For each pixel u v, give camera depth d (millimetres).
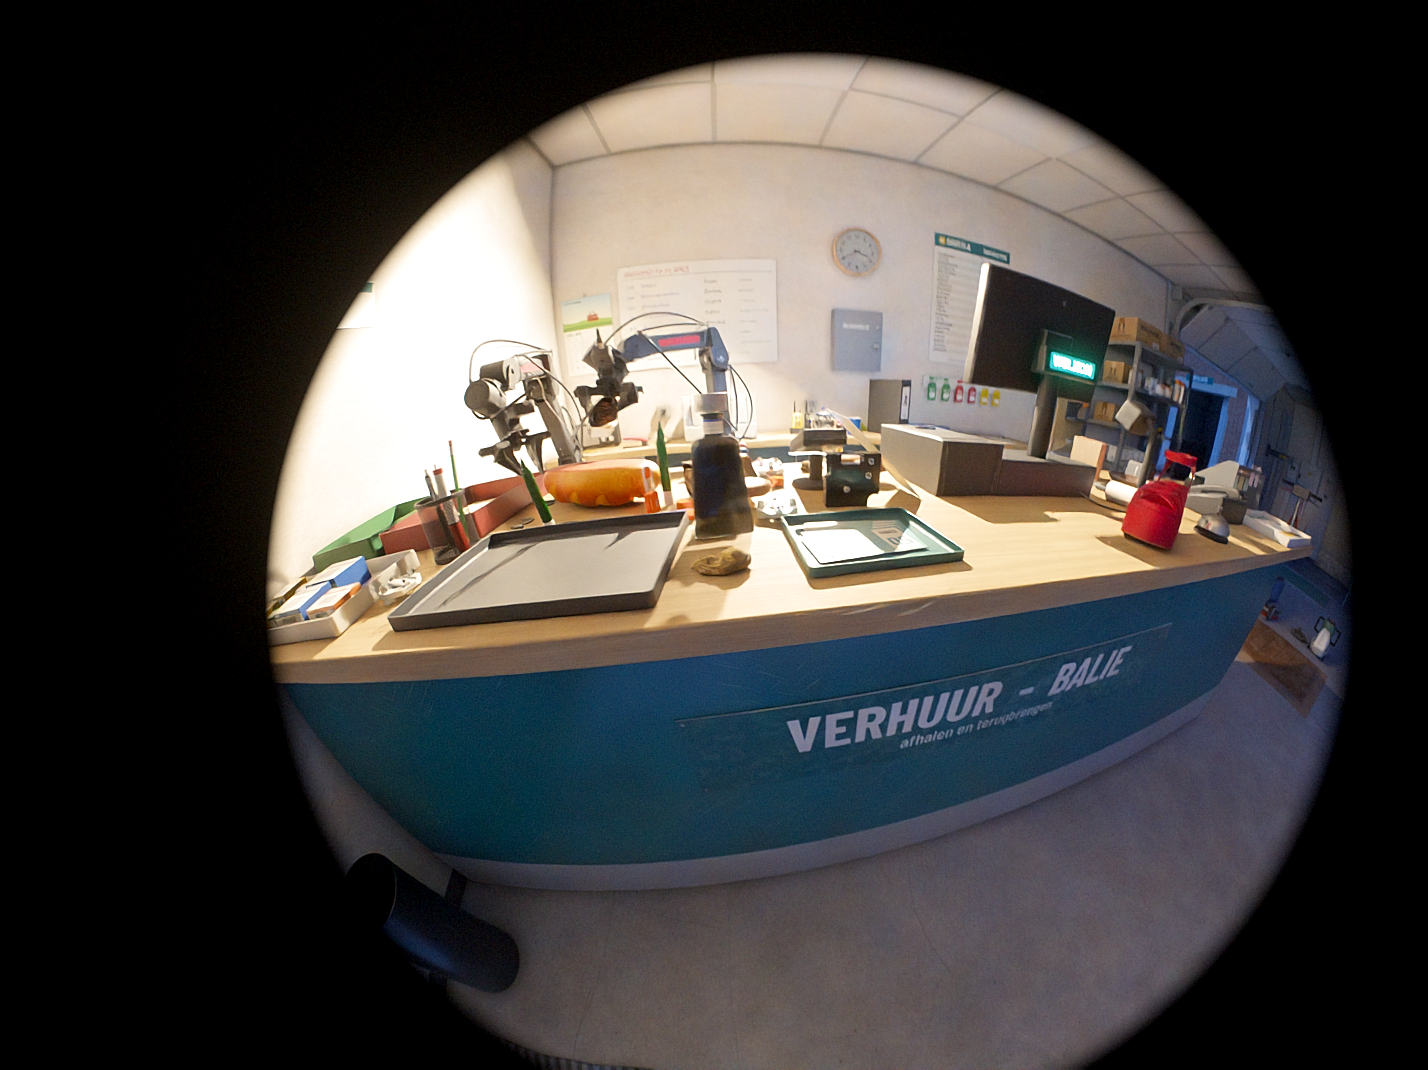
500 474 1216
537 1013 450
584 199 1200
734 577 368
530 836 595
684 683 455
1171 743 1123
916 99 785
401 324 552
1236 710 1188
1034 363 605
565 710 440
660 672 438
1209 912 535
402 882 353
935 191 1501
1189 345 2176
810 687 504
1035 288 511
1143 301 1981
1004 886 804
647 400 1907
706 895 813
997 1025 492
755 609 316
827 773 632
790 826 721
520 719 432
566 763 494
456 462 943
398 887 333
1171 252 1392
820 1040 511
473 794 500
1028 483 667
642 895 792
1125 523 492
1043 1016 481
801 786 639
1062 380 645
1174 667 816
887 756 636
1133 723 930
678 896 803
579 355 1676
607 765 512
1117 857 803
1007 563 401
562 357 1657
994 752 742
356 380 451
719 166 1273
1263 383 2329
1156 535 439
